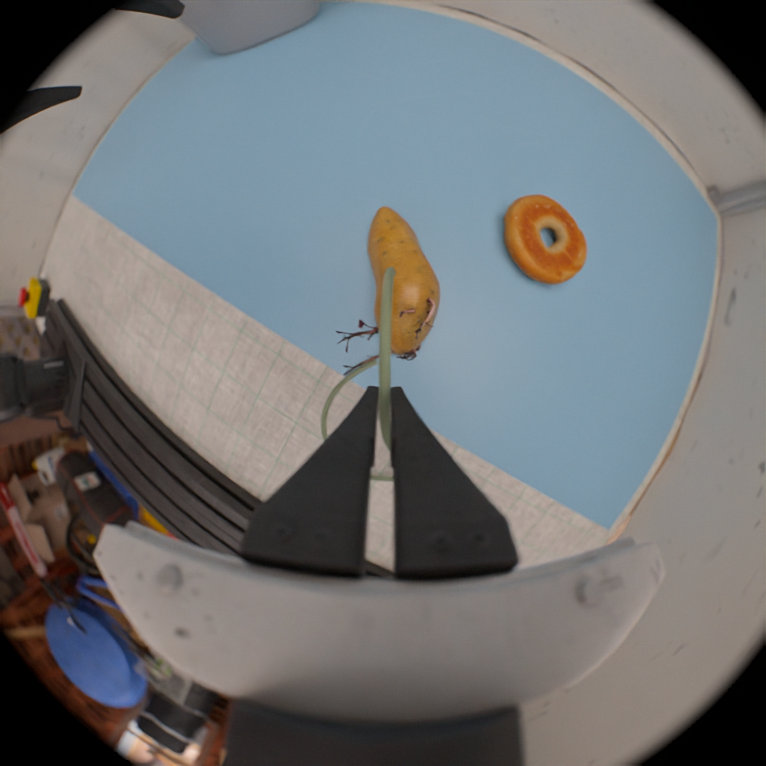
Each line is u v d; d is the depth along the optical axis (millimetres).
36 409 170
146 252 248
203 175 232
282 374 260
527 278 237
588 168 213
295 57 201
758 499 77
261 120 221
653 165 197
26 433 584
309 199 235
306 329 252
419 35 188
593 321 238
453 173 226
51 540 641
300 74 208
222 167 231
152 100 204
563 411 252
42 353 237
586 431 253
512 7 115
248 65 201
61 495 833
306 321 251
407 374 253
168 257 247
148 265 250
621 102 181
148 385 269
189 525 247
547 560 278
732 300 182
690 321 227
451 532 55
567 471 259
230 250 244
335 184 232
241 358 259
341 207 236
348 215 237
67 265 253
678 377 238
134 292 255
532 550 276
